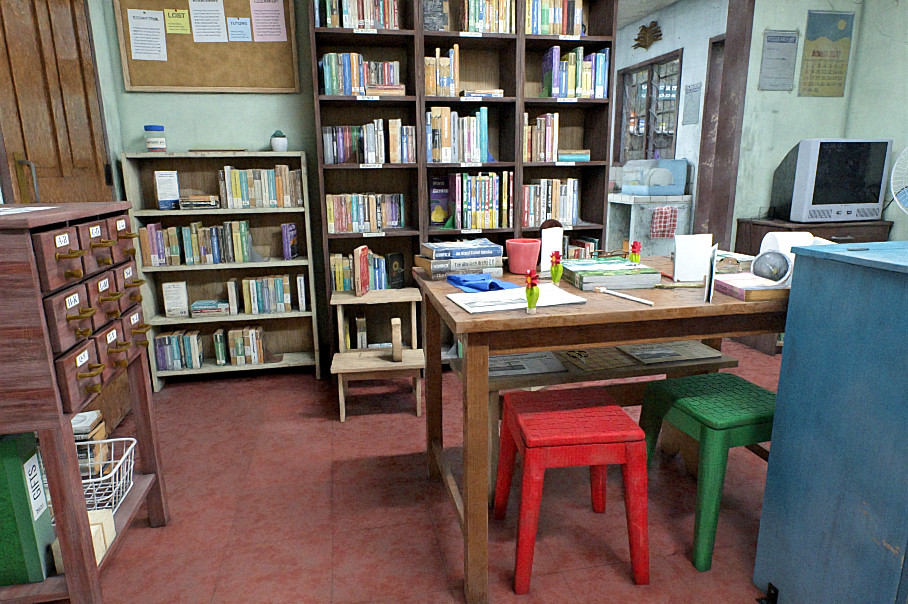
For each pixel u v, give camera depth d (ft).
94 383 4.152
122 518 4.846
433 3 8.662
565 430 4.606
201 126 8.957
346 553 5.266
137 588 4.857
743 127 10.780
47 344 3.613
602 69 9.085
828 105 11.027
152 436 5.475
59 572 4.184
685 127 16.240
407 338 10.391
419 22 8.351
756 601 4.624
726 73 10.877
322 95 8.321
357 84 8.423
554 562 5.110
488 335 4.107
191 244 8.858
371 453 7.110
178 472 6.721
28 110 6.066
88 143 7.519
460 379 5.791
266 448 7.273
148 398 5.403
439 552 5.263
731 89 10.768
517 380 5.620
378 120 8.611
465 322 3.943
